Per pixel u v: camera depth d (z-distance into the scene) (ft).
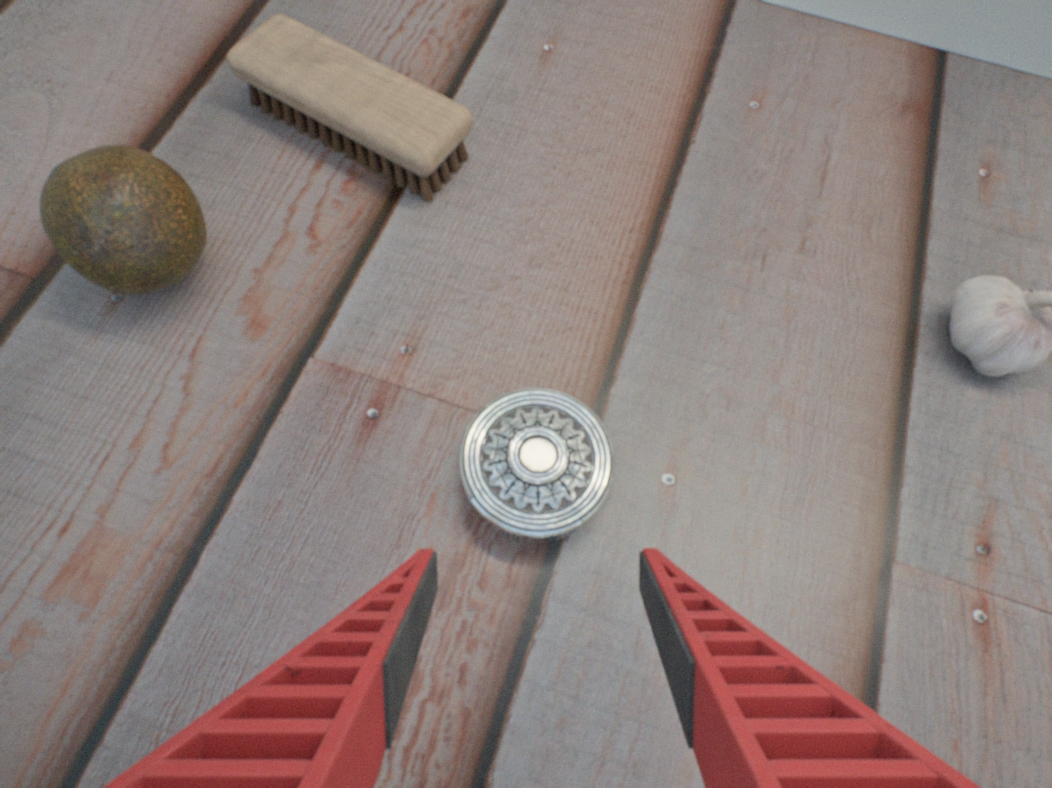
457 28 1.584
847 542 1.120
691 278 1.324
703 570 1.087
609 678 1.012
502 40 1.576
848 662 1.041
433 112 1.291
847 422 1.212
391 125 1.271
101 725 0.950
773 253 1.361
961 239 1.403
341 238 1.318
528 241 1.340
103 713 0.956
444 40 1.565
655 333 1.267
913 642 1.059
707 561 1.094
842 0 1.623
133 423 1.137
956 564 1.115
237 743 0.345
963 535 1.136
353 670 0.412
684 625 0.463
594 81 1.536
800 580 1.089
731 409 1.210
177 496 1.090
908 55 1.633
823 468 1.173
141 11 1.549
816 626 1.061
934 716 1.015
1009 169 1.494
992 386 1.260
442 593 1.050
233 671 0.988
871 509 1.146
